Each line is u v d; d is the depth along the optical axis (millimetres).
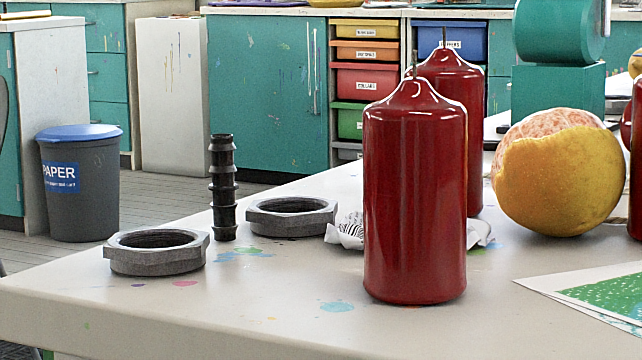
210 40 4887
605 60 4015
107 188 3988
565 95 982
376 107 518
